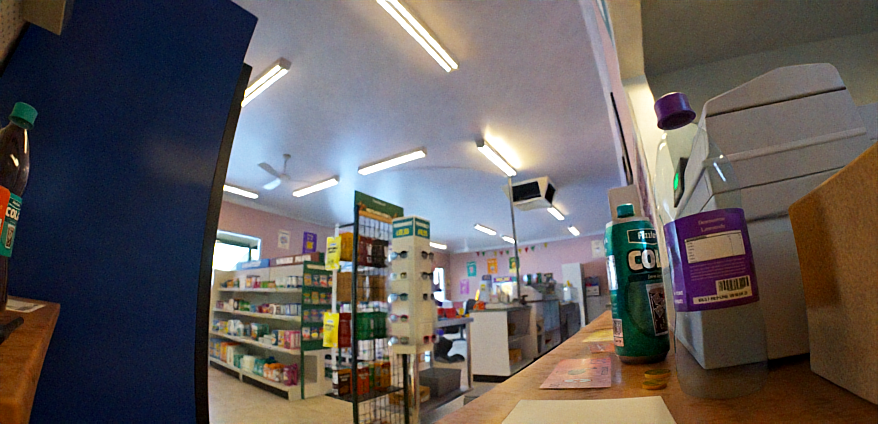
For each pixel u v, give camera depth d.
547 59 2.865
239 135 3.873
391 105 3.532
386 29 2.469
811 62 1.717
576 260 10.965
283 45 2.508
